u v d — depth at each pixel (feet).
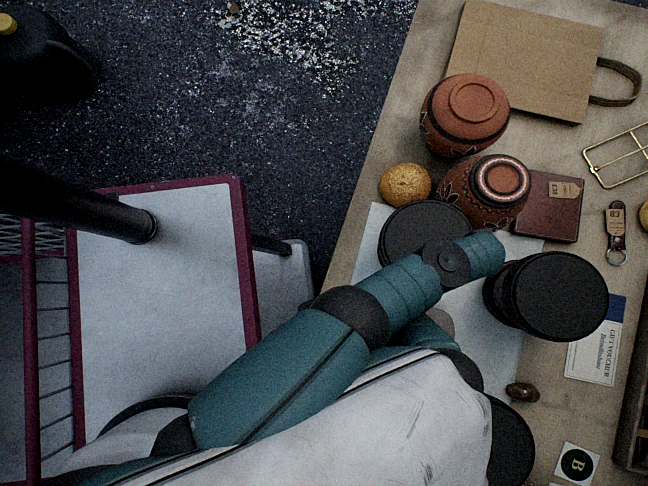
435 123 1.597
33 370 1.363
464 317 1.819
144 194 1.577
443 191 1.693
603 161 1.927
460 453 0.256
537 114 1.933
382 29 4.783
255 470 0.206
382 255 1.489
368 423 0.236
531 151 1.938
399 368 0.278
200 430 0.229
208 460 0.211
